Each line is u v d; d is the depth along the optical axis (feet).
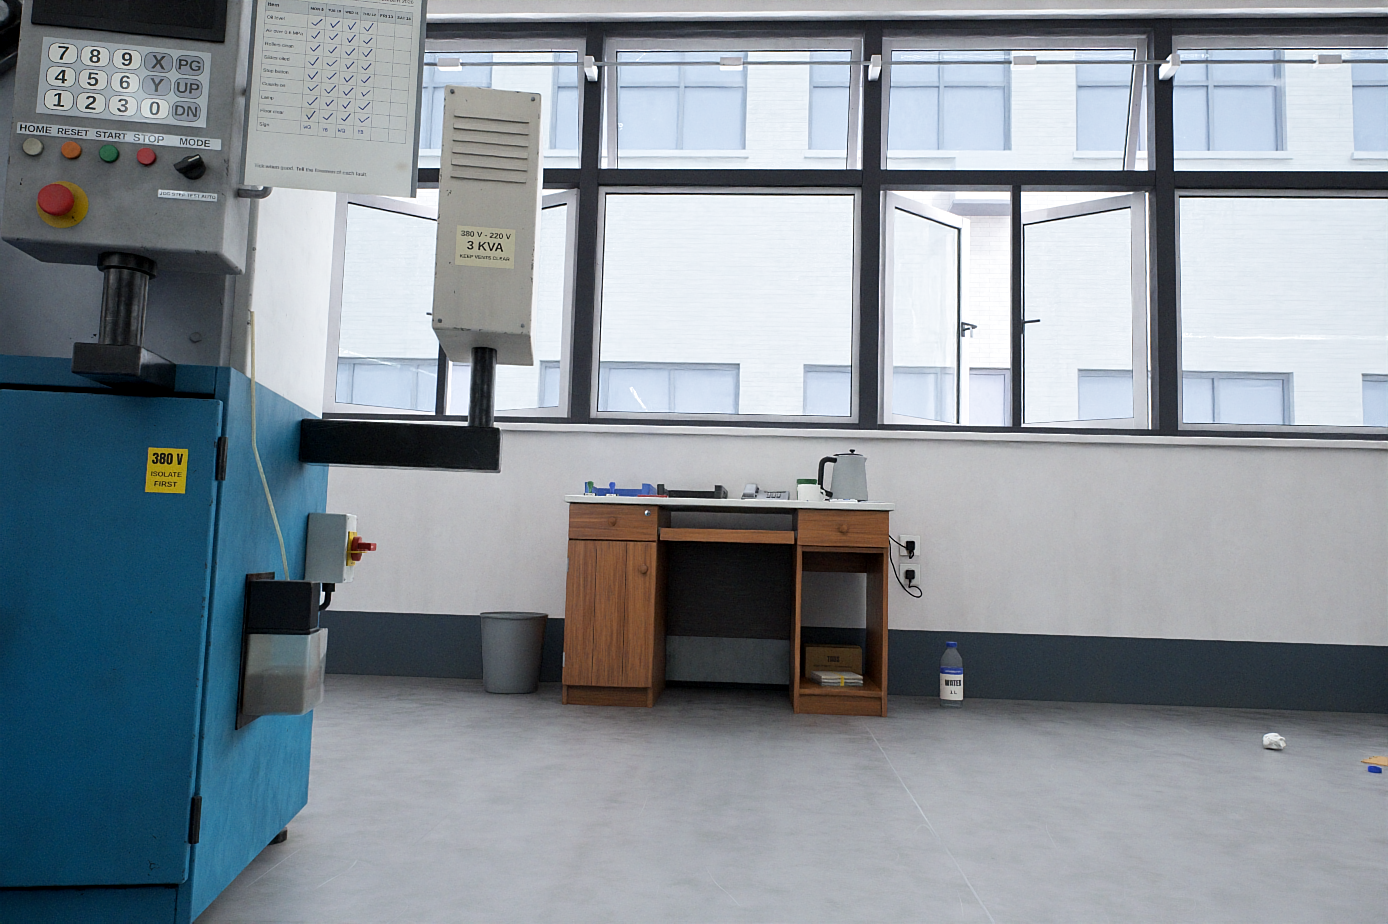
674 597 13.079
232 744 4.637
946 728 10.604
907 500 13.332
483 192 5.524
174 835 4.131
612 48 14.657
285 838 5.942
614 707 11.375
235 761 4.693
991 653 13.075
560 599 13.500
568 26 14.523
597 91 14.394
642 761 8.480
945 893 5.335
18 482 4.158
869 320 13.827
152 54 4.044
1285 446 13.015
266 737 5.199
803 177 14.086
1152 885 5.571
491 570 13.597
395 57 4.263
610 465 13.631
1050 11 13.892
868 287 13.872
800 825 6.603
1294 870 5.927
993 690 13.029
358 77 4.231
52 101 3.969
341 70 4.223
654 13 14.240
